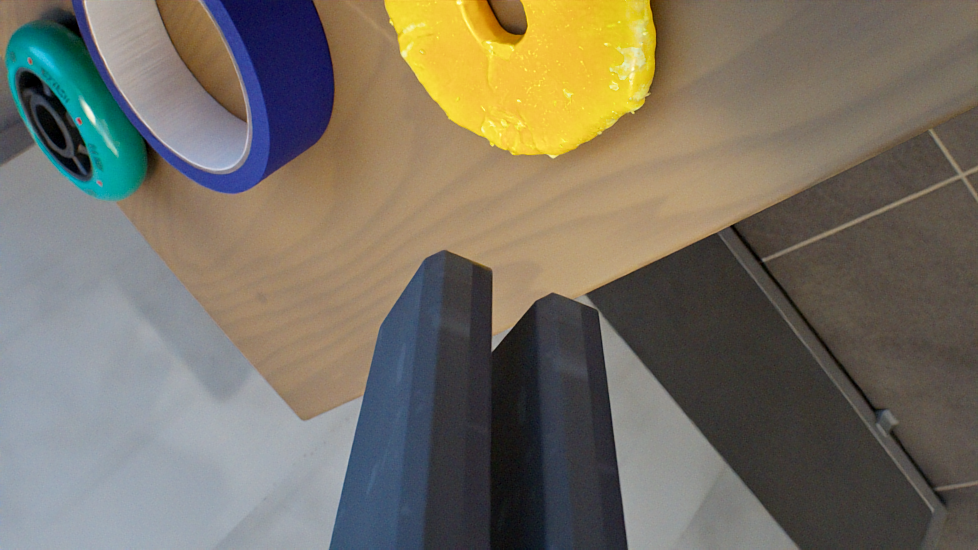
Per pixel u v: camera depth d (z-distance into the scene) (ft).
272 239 1.047
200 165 0.863
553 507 0.299
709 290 3.851
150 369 2.424
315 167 0.896
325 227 0.954
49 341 2.285
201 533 2.338
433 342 0.327
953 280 3.578
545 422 0.331
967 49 0.451
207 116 0.920
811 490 3.775
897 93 0.491
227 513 2.401
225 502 2.409
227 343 2.584
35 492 2.125
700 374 3.640
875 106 0.504
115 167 1.052
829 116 0.526
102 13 0.844
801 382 3.987
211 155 0.876
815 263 3.965
